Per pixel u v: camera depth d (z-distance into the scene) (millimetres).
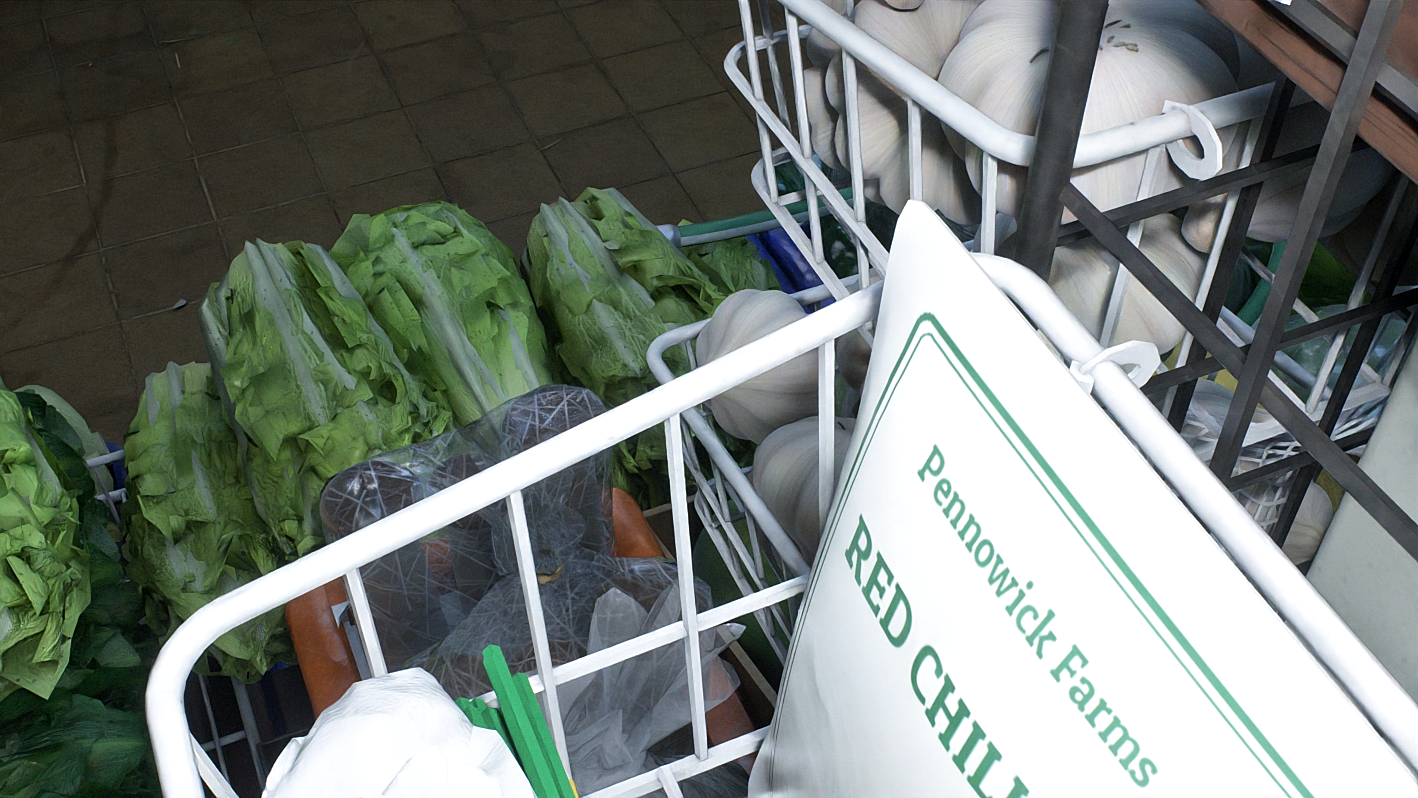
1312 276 1070
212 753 1245
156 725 212
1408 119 170
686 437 513
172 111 2982
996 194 285
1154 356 223
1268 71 296
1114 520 161
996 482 175
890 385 192
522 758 212
